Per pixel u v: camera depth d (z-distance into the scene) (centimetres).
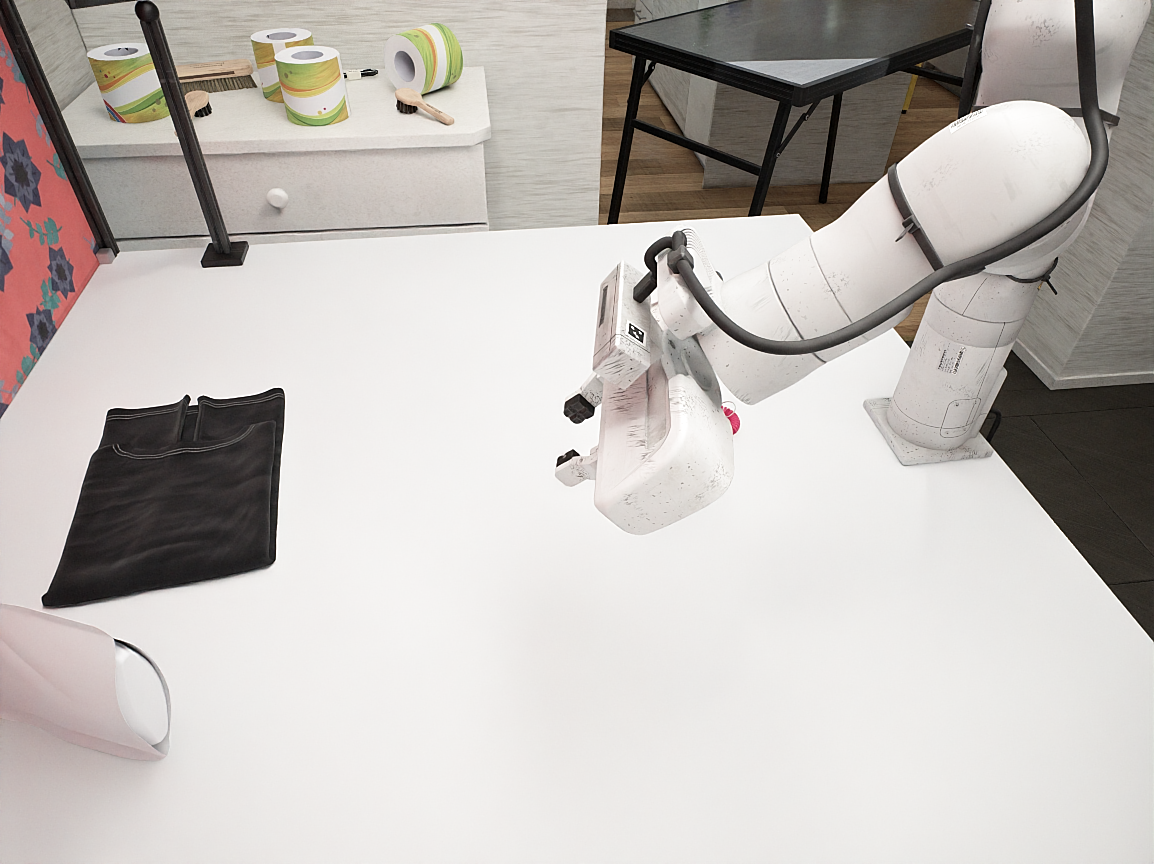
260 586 71.5
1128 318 220.3
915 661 66.5
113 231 129.6
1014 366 243.4
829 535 77.3
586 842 54.9
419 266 117.3
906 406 85.0
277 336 102.5
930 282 36.1
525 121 161.9
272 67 130.2
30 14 126.0
